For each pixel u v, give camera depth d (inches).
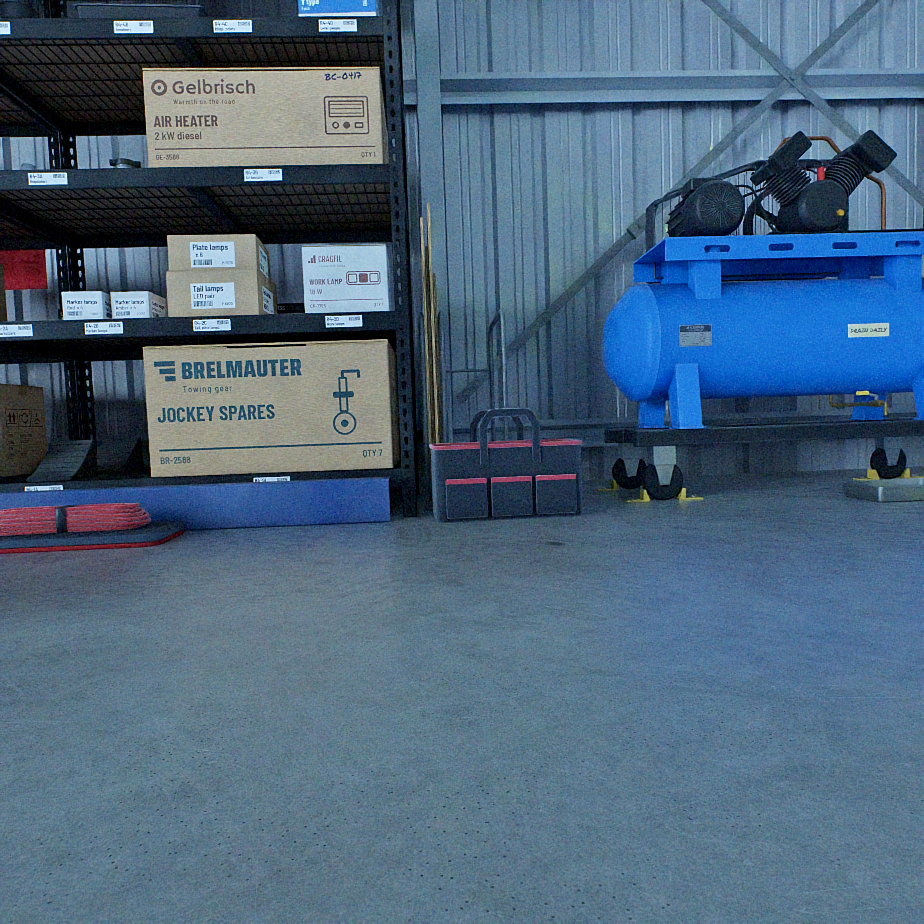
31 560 56.06
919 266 81.26
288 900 14.69
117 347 92.51
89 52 75.01
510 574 44.83
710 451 111.09
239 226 89.67
